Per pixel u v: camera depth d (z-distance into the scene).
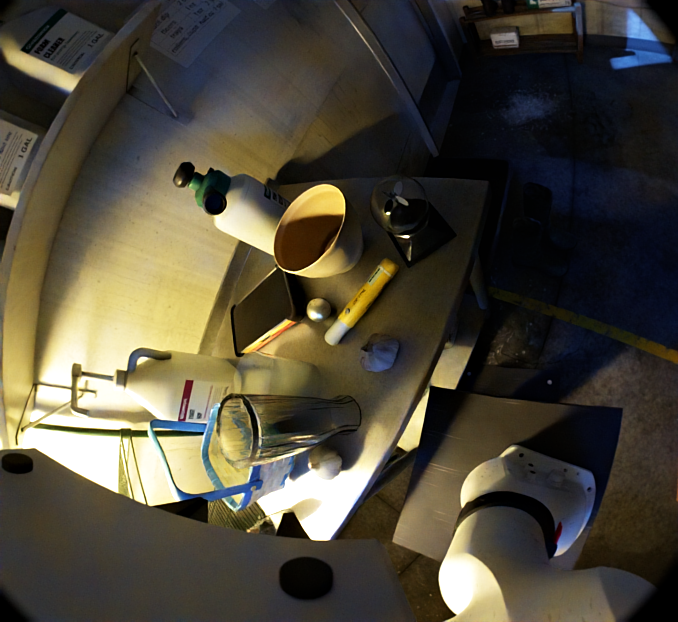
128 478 0.409
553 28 0.718
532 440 0.274
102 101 0.254
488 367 0.945
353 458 0.341
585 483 0.192
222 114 0.522
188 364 0.485
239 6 0.391
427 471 0.363
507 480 0.224
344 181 0.515
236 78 0.500
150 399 0.415
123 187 0.427
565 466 0.222
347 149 0.859
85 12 0.170
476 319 0.847
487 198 0.314
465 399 0.364
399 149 1.080
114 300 0.485
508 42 0.959
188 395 0.459
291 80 0.605
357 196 0.477
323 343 0.438
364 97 0.824
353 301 0.384
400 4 0.846
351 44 0.681
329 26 0.591
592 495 0.177
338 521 0.319
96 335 0.467
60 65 0.146
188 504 0.059
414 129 1.120
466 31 1.008
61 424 0.412
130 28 0.169
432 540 0.308
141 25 0.181
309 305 0.425
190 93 0.443
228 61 0.462
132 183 0.439
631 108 0.532
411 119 1.078
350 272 0.440
